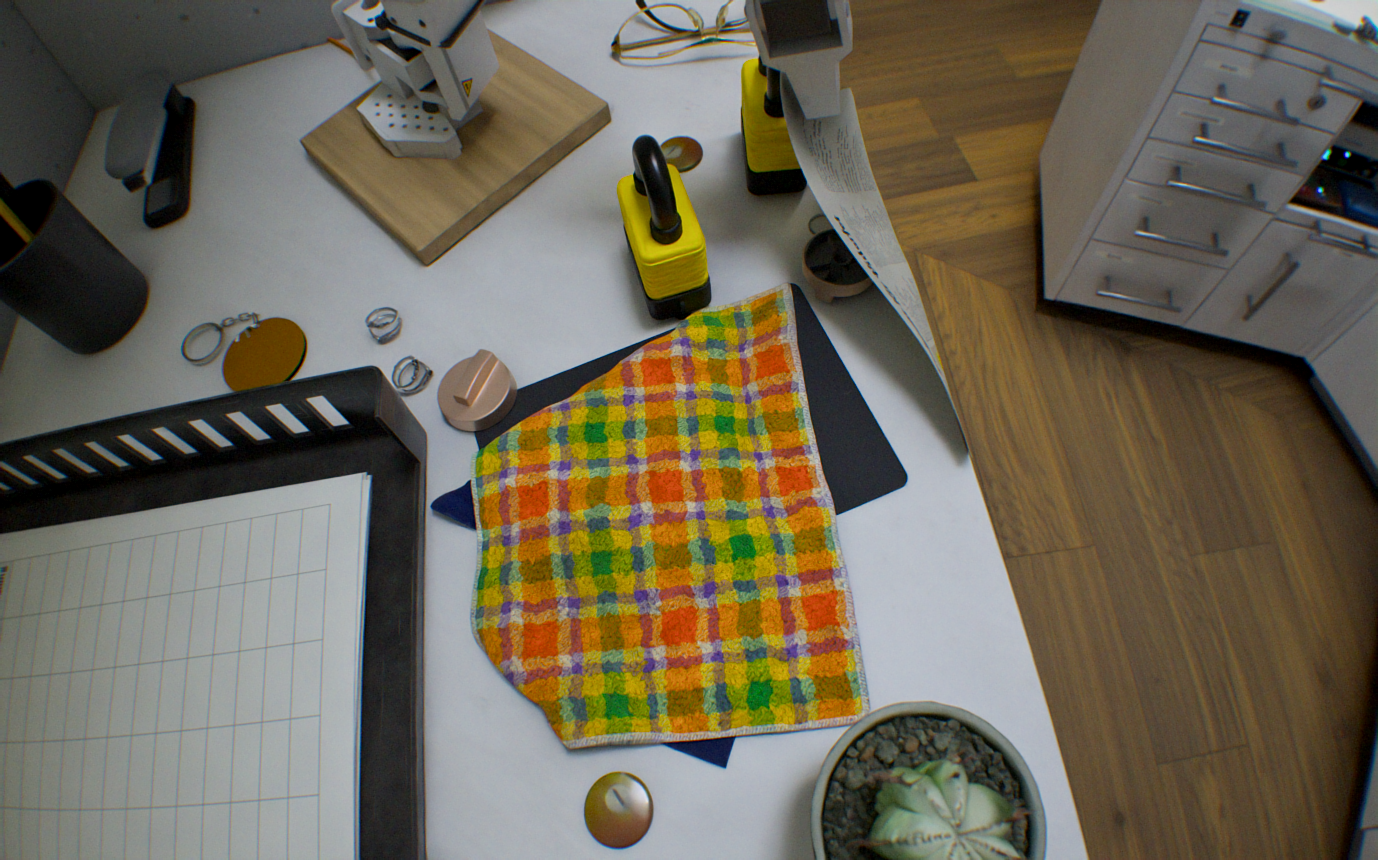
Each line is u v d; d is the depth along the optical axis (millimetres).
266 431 375
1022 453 1379
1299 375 1391
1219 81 925
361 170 474
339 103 535
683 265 375
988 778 243
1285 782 1074
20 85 485
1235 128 977
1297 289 1193
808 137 383
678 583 335
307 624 347
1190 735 1130
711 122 484
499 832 308
